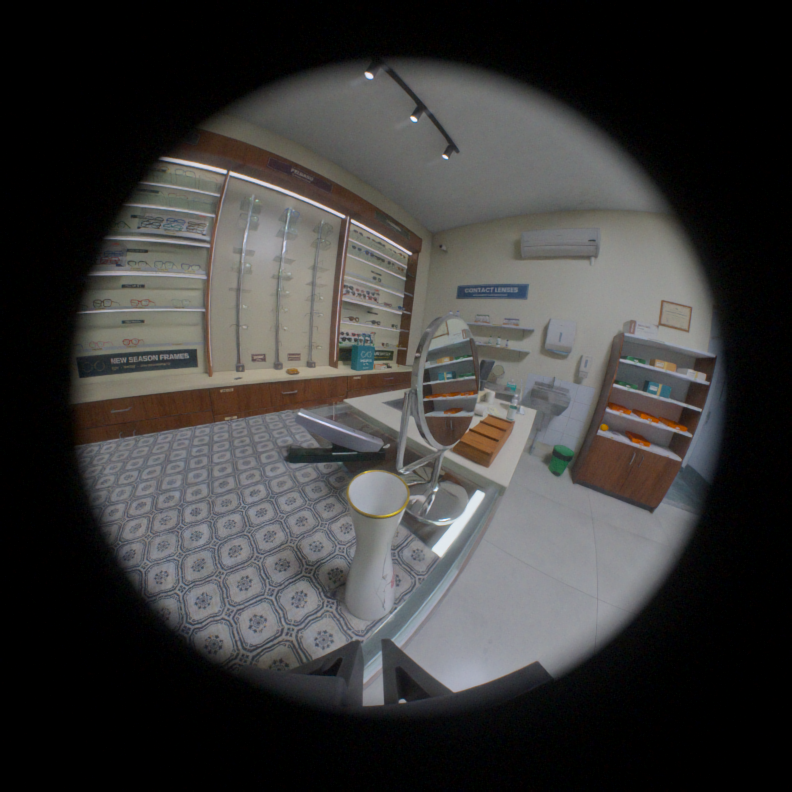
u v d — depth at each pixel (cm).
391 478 11.9
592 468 139.4
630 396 132.0
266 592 11.9
